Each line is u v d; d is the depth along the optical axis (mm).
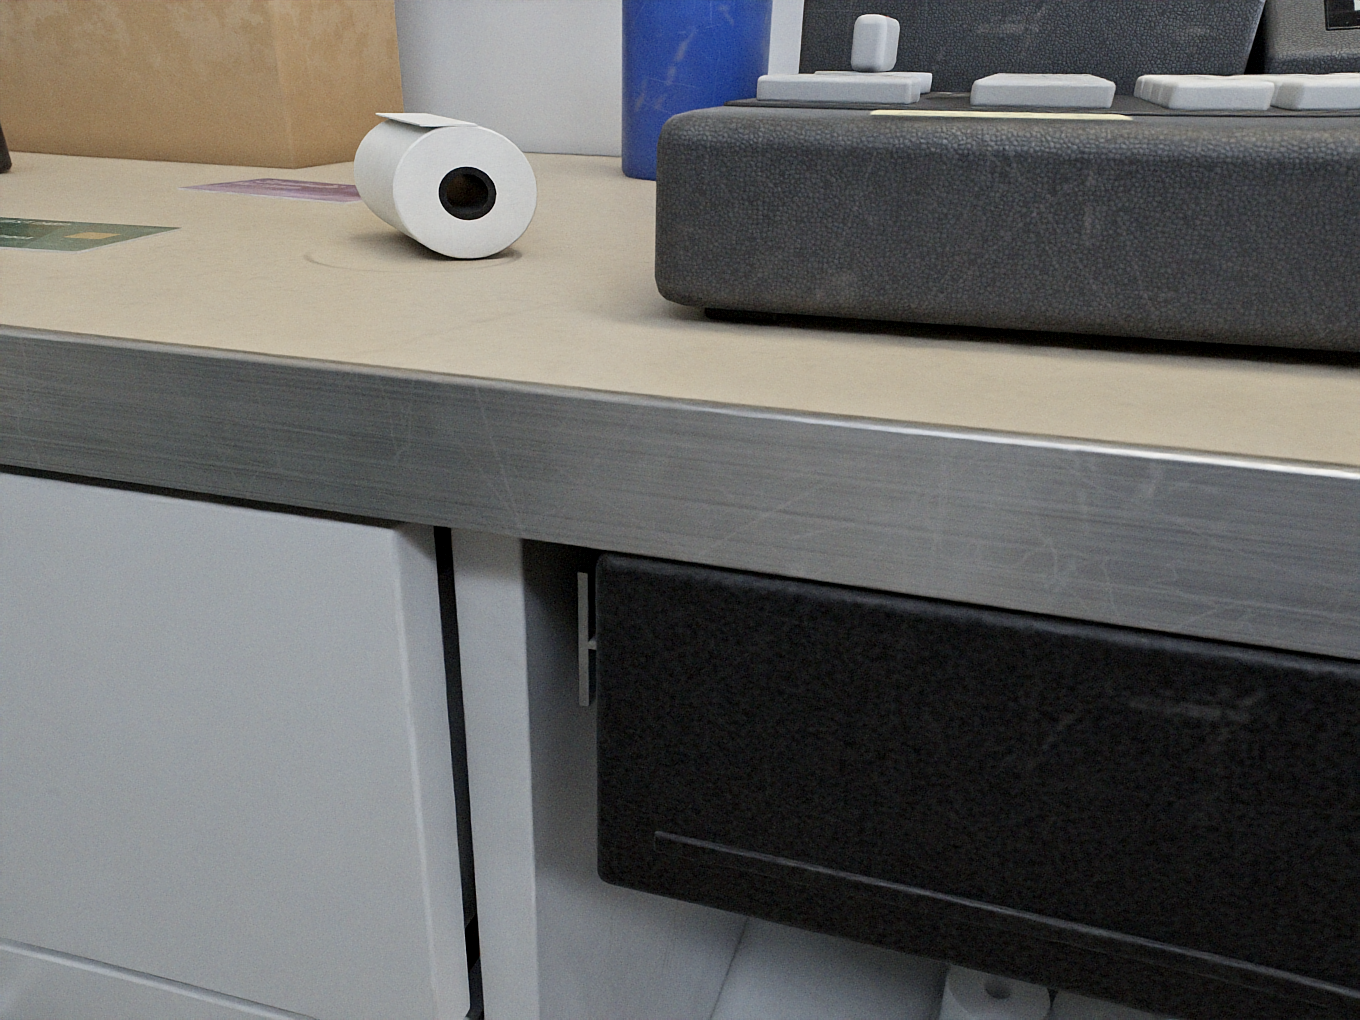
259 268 316
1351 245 215
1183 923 220
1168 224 222
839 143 232
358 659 260
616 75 671
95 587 275
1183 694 198
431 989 307
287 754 282
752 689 226
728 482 206
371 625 254
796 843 240
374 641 256
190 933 329
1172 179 218
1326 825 201
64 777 313
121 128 589
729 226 245
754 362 231
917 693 214
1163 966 224
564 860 327
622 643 230
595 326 259
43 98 593
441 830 291
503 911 314
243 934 321
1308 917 211
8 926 354
